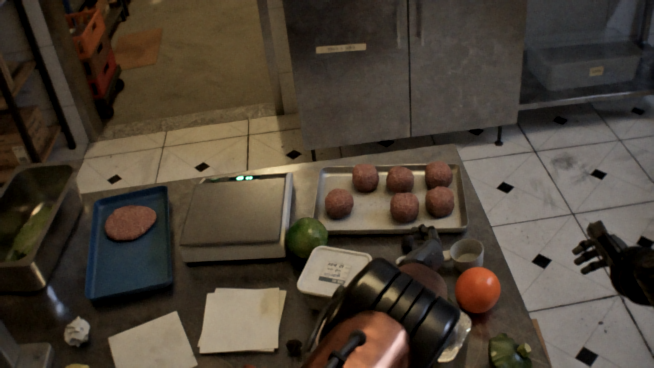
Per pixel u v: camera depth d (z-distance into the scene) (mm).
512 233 2328
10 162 2735
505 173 2625
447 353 773
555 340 1911
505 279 1019
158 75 3716
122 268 1126
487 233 1112
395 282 477
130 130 3222
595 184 2505
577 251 819
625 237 2239
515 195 2503
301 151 2904
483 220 1141
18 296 1091
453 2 2277
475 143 2822
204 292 1064
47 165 1263
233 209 1146
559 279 2116
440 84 2504
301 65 2391
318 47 2348
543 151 2723
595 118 2896
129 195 1286
